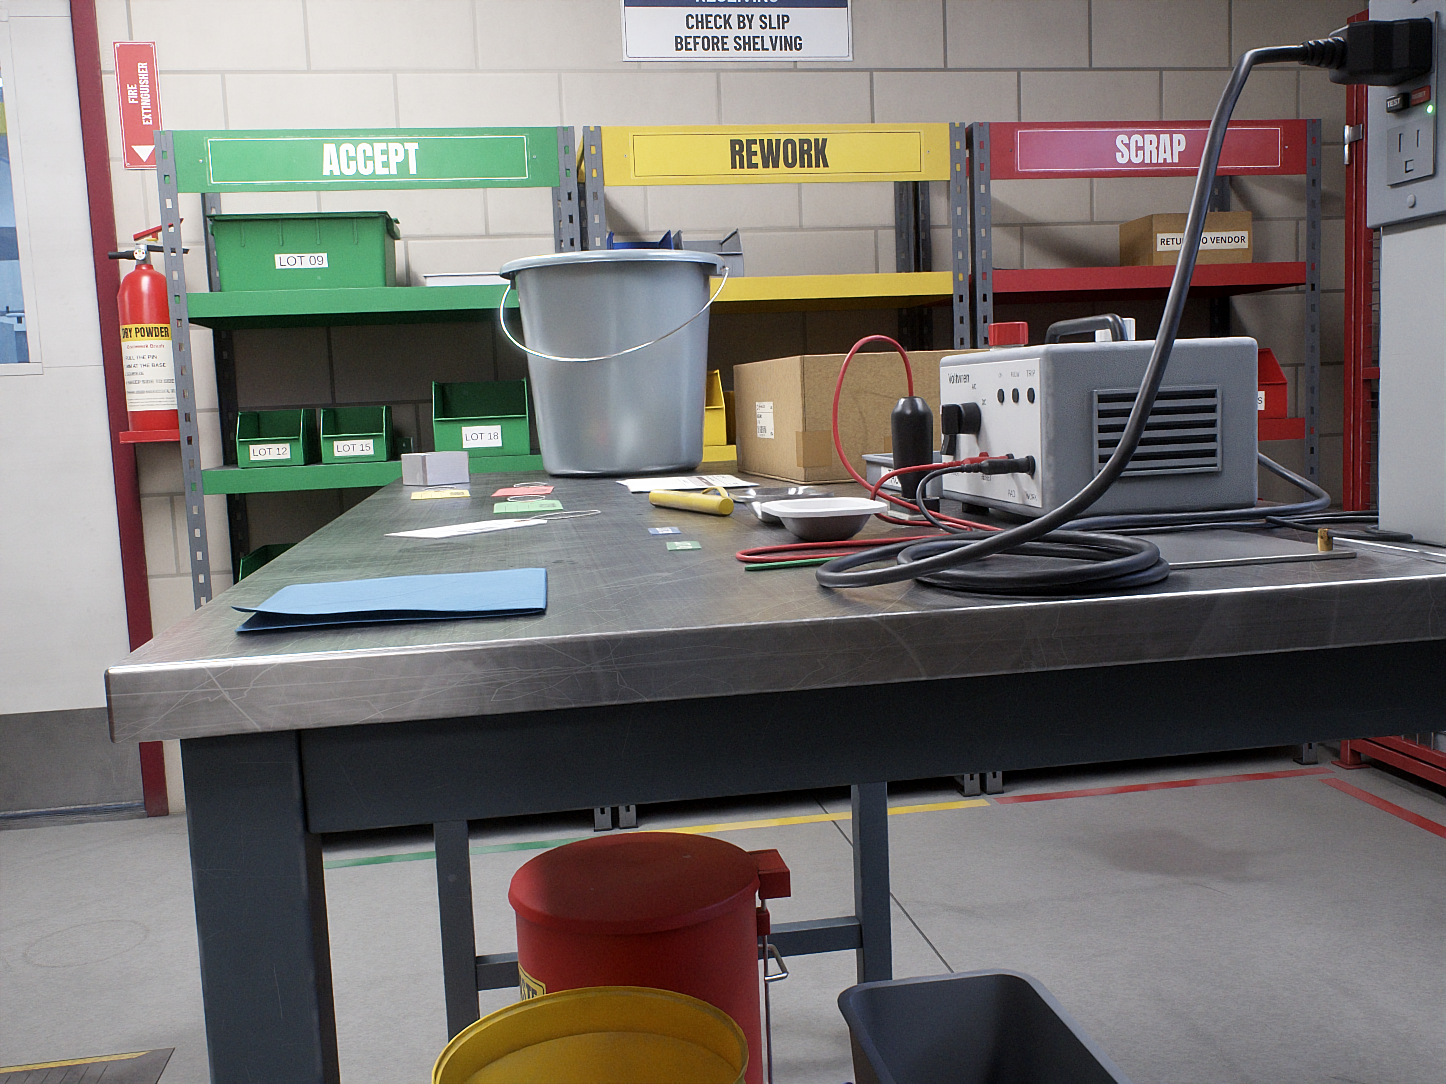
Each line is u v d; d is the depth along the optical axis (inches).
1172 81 140.34
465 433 115.46
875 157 118.20
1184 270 21.13
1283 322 145.20
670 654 20.78
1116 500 31.41
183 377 110.47
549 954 60.30
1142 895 99.86
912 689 22.57
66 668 130.97
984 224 120.37
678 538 34.18
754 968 63.57
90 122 123.13
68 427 128.74
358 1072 78.12
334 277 114.53
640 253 60.96
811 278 118.38
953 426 35.21
